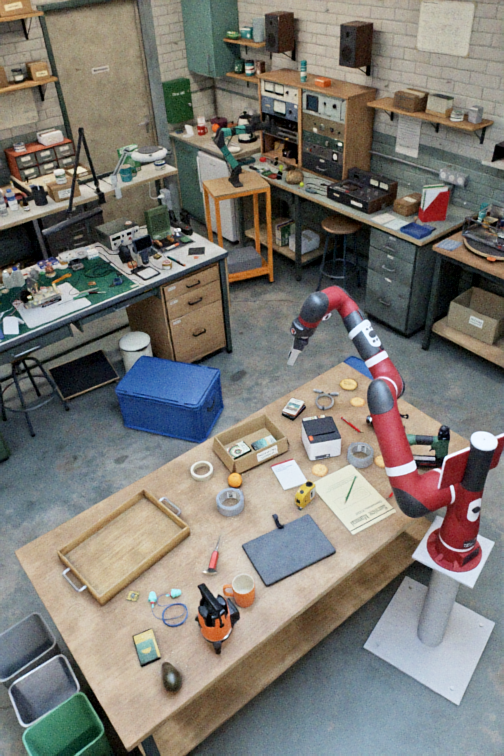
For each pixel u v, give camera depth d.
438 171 4.365
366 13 4.302
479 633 2.780
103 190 3.883
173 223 4.343
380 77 4.441
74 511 3.484
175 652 1.981
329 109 4.571
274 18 4.695
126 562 2.248
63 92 5.270
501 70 3.720
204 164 5.725
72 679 2.544
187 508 2.441
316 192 4.671
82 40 5.163
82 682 2.720
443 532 2.262
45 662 2.421
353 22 4.247
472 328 4.201
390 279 4.395
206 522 2.381
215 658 1.958
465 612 2.862
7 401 4.290
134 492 2.522
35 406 3.906
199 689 1.884
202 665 1.942
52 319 3.494
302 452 2.645
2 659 2.557
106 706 1.860
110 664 1.962
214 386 3.891
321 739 2.484
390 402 2.097
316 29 4.720
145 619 2.077
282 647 2.580
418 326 4.585
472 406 3.978
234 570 2.207
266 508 2.418
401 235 4.104
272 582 2.142
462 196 4.326
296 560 2.201
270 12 4.780
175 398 3.721
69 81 5.257
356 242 5.405
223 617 1.866
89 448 3.877
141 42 5.461
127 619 2.081
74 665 2.783
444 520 2.260
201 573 2.205
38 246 5.477
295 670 2.708
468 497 2.096
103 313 3.698
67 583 2.204
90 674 1.940
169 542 2.255
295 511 2.399
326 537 2.275
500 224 3.887
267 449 2.573
